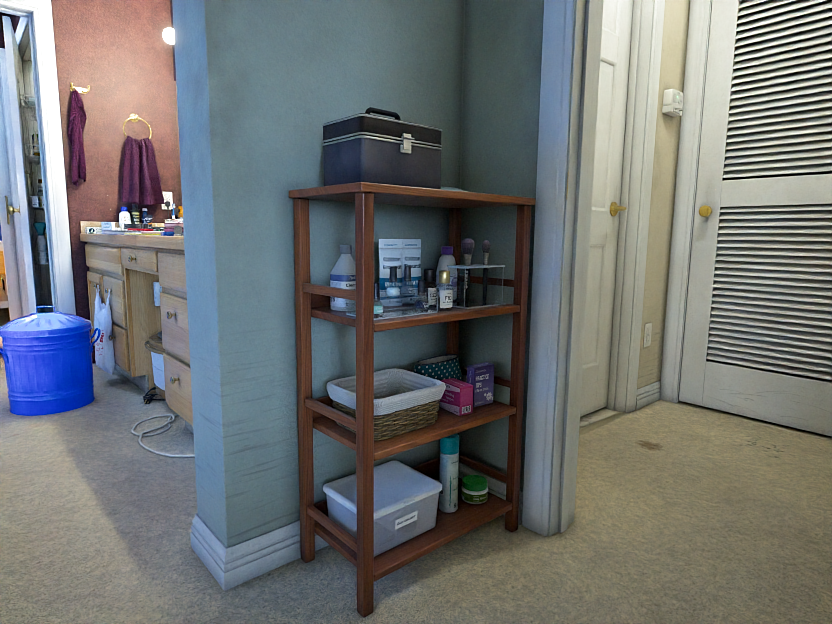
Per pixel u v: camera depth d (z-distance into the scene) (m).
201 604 1.181
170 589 1.230
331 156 1.173
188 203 1.235
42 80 2.988
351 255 1.374
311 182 1.273
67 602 1.182
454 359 1.509
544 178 1.366
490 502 1.471
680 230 2.578
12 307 4.027
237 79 1.129
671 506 1.639
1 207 3.917
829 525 1.541
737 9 2.331
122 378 2.993
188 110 1.184
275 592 1.224
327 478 1.404
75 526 1.487
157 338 2.541
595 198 2.291
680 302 2.611
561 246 1.353
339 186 1.053
